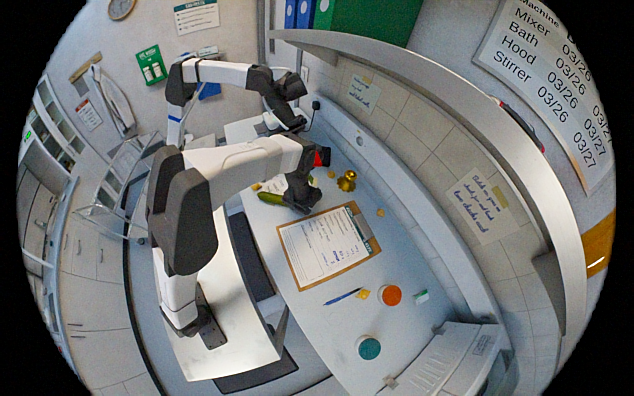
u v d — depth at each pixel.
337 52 0.422
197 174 0.099
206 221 0.118
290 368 0.719
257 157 0.173
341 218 0.516
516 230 0.162
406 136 0.382
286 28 0.247
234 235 1.033
